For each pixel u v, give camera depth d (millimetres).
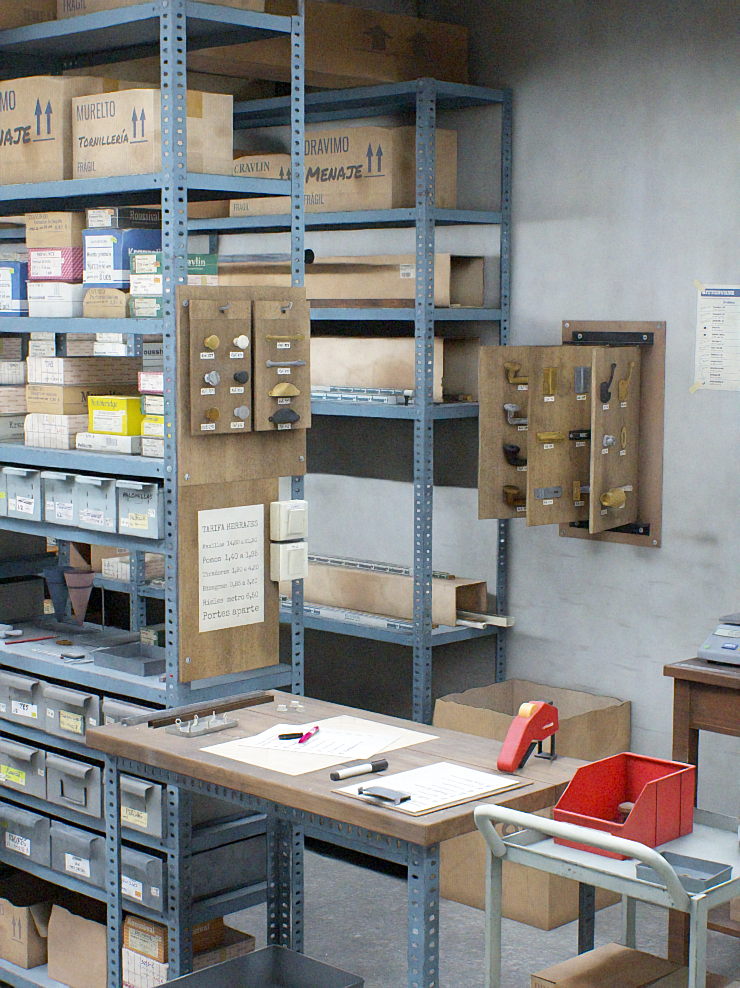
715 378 4966
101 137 4089
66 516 4183
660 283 5075
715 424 4979
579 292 5282
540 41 5316
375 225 5847
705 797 5097
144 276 3989
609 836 2770
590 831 2796
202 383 3882
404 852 3121
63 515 4191
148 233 4104
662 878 2727
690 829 3192
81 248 4193
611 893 5248
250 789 3355
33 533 4304
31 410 4365
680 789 3155
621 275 5170
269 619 4123
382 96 5547
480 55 5485
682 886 2749
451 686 5769
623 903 3364
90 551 6728
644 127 5074
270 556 4110
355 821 3157
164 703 3990
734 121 4863
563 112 5275
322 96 5429
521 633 5541
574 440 5125
